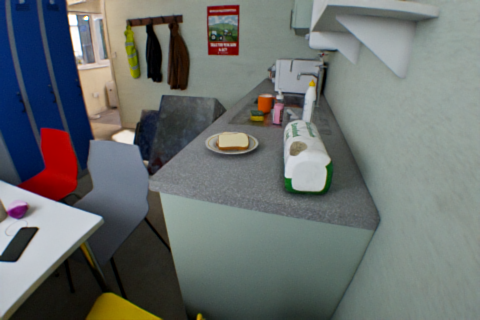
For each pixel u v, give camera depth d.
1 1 1.160
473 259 0.202
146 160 2.414
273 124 1.091
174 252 0.757
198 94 3.092
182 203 0.635
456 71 0.272
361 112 0.746
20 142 1.579
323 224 0.536
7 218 0.681
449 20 0.280
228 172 0.671
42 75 1.678
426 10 0.312
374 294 0.441
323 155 0.515
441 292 0.242
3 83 1.370
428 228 0.307
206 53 2.811
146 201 1.164
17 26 1.366
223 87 2.953
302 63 1.668
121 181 1.223
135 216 1.111
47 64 1.703
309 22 1.521
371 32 0.422
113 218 1.111
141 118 2.475
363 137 0.697
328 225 0.533
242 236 0.629
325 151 0.545
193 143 0.864
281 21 2.422
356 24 0.424
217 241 0.667
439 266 0.262
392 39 0.416
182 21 2.696
